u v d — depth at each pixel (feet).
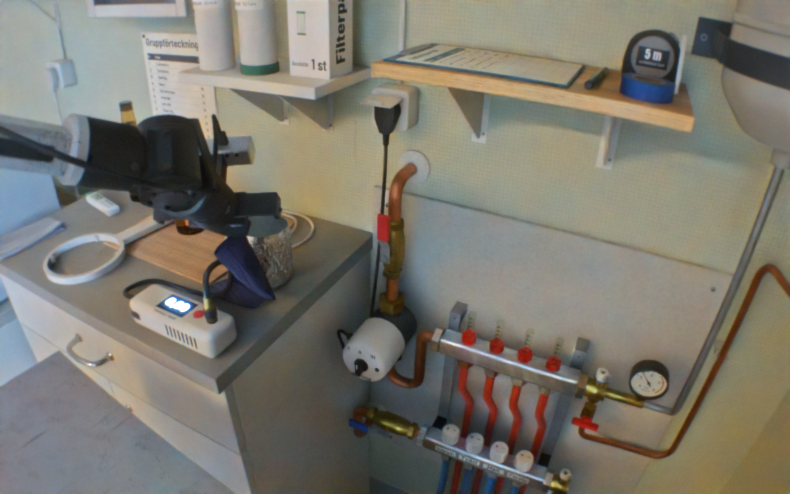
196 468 1.769
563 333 2.951
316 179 3.303
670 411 2.498
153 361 2.503
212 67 2.657
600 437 3.009
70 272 2.798
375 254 3.315
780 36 1.368
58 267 2.837
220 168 1.882
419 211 3.014
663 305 2.583
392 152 2.962
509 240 2.835
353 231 3.290
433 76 1.955
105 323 2.434
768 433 2.555
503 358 2.910
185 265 2.876
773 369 2.472
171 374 2.473
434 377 3.595
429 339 3.117
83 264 2.875
